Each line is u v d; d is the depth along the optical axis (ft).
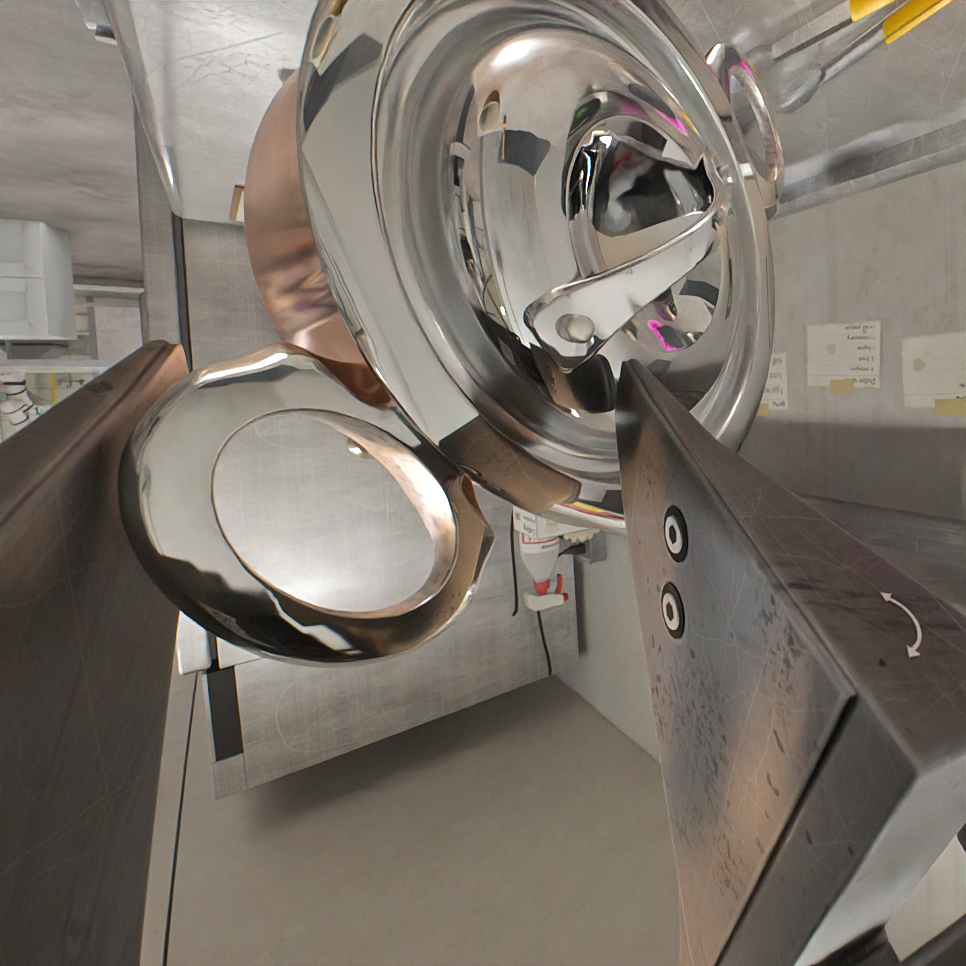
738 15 1.589
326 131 0.216
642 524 0.300
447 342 0.282
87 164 8.990
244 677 3.553
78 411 0.174
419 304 0.271
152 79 1.775
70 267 12.619
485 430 0.274
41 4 5.260
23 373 16.150
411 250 0.266
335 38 0.219
